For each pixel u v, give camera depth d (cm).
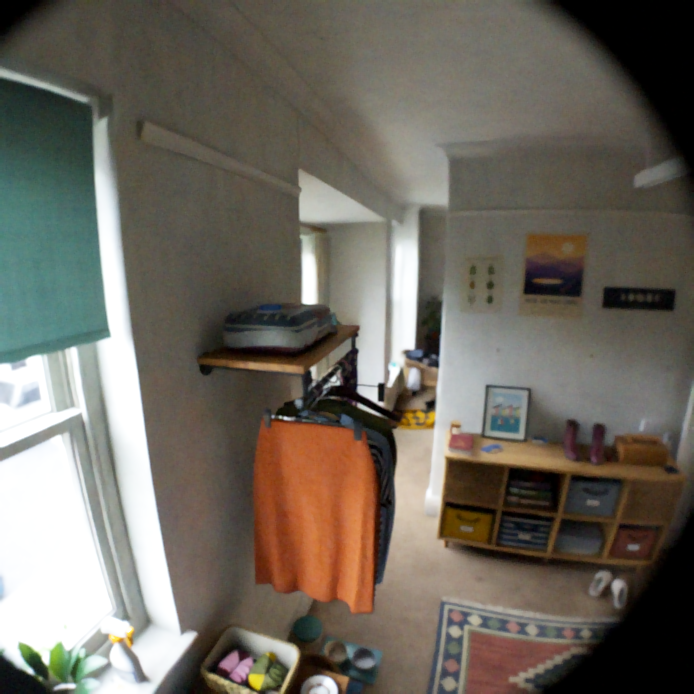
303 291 429.0
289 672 99.0
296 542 116.8
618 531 207.3
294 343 99.5
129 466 92.1
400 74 139.3
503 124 190.0
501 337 249.4
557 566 226.6
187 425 102.6
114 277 80.8
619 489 203.7
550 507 222.1
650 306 209.5
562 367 237.9
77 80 64.1
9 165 57.6
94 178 74.2
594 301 222.7
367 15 101.0
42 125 62.0
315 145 182.2
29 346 64.0
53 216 66.6
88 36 63.4
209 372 110.1
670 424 215.8
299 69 135.7
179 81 89.2
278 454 110.4
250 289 130.8
